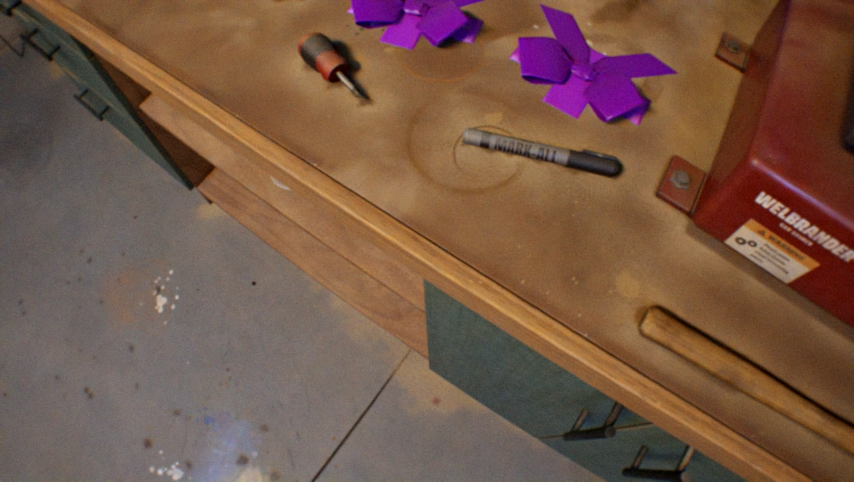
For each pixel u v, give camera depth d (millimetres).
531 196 410
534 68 447
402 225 400
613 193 410
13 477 1069
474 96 458
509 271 381
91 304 1293
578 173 419
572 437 538
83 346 1235
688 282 373
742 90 418
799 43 344
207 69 483
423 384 1202
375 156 429
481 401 1043
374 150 432
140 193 1459
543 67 448
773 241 329
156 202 1443
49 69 1748
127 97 966
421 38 493
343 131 442
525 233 395
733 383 323
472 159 427
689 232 393
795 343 346
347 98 459
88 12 545
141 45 508
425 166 424
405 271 829
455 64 476
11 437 1114
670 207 404
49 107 1649
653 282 374
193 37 508
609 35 497
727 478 460
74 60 949
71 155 1538
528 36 494
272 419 1162
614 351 351
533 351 507
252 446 1131
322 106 455
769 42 387
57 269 1343
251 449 1127
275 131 444
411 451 1129
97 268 1344
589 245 390
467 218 402
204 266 1347
